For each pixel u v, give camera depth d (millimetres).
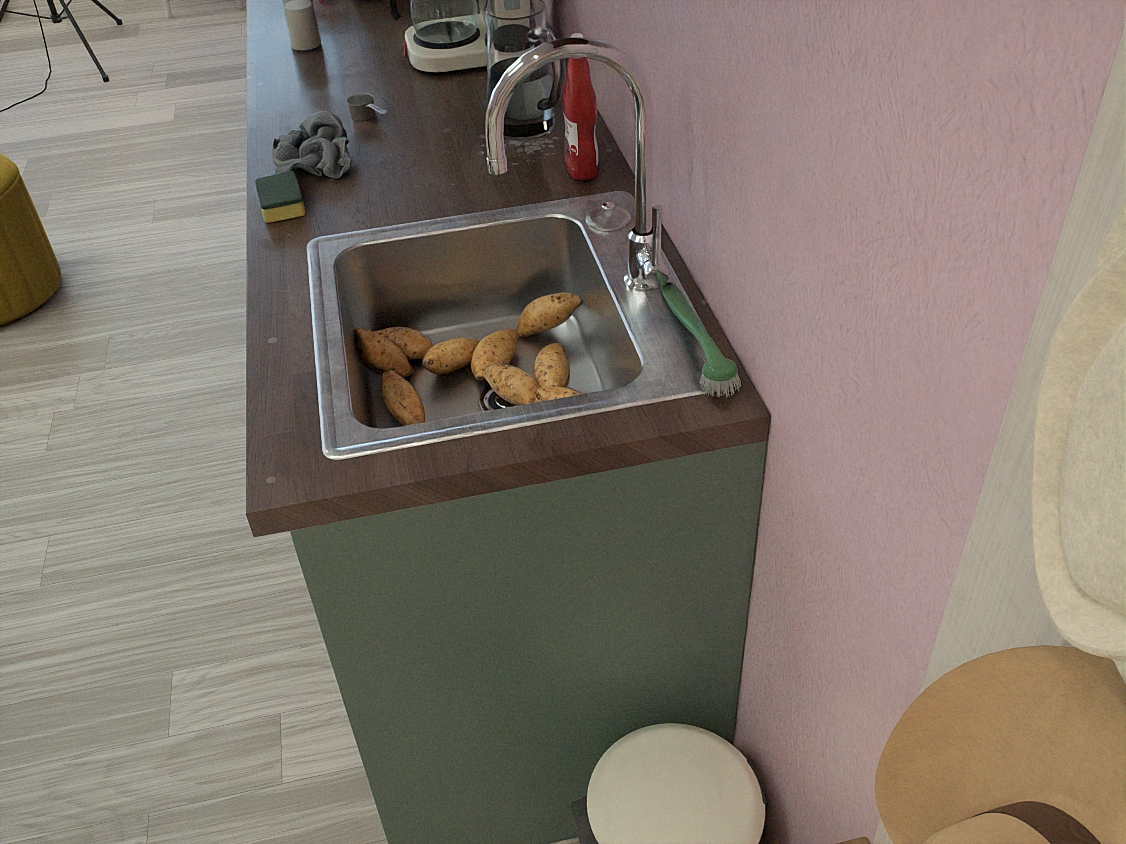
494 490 1257
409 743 1553
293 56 2151
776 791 1555
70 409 2777
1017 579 755
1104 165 589
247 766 1976
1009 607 773
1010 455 735
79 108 4151
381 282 1649
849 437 1060
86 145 3910
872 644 1097
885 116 870
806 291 1103
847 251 988
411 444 1265
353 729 1501
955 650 868
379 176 1762
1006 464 742
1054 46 646
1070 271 634
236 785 1948
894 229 890
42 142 3945
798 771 1430
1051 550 446
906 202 861
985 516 783
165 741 2023
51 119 4089
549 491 1278
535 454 1246
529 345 1680
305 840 1862
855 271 978
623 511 1330
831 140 979
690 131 1396
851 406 1042
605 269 1522
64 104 4185
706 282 1446
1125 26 554
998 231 740
